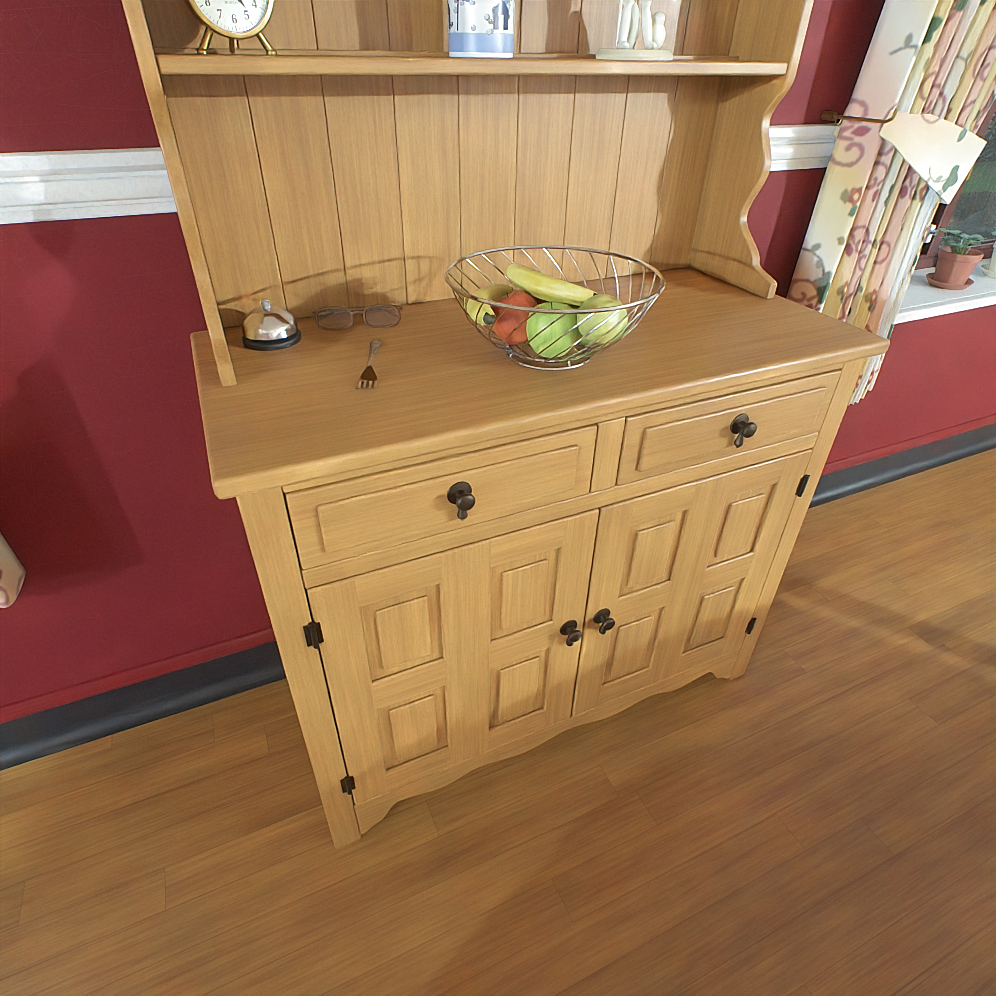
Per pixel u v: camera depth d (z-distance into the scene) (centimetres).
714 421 91.2
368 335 95.2
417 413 75.1
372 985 96.4
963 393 207.4
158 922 102.9
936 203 132.3
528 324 82.5
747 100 105.3
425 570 84.0
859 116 121.1
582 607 103.7
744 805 120.3
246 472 64.2
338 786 102.5
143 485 108.4
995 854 113.5
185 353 99.7
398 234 99.7
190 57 67.2
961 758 128.9
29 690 120.8
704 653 131.0
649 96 104.7
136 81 79.7
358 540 75.6
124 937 101.1
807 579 172.3
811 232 135.1
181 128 81.1
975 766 127.5
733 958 99.9
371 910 104.8
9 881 107.6
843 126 123.8
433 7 85.4
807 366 91.5
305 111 85.7
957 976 98.4
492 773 124.9
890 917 105.0
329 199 92.8
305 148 88.0
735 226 113.8
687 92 107.1
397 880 108.6
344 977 97.2
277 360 87.2
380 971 97.9
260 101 83.0
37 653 117.2
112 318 92.8
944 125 117.8
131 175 83.7
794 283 141.6
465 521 82.2
